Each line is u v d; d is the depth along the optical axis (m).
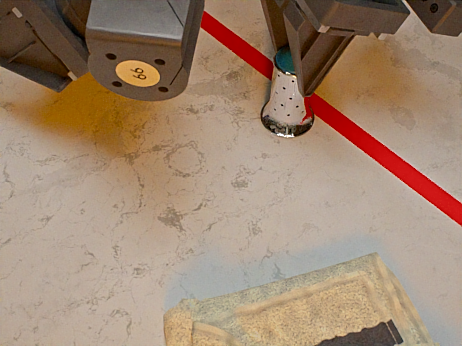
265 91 0.671
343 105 0.664
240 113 0.656
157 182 0.614
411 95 0.673
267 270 0.571
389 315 0.531
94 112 0.653
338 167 0.627
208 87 0.672
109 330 0.541
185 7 0.450
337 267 0.559
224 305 0.534
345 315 0.530
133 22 0.445
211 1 0.733
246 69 0.685
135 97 0.494
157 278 0.565
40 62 0.576
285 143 0.639
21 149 0.628
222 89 0.671
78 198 0.603
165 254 0.577
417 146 0.641
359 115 0.658
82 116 0.650
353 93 0.672
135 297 0.556
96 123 0.646
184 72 0.462
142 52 0.450
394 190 0.615
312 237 0.588
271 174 0.621
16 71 0.579
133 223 0.591
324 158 0.631
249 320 0.525
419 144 0.642
